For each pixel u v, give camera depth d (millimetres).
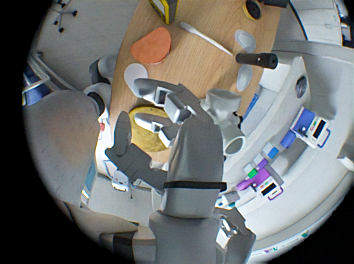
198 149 63
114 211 748
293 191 330
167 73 222
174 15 140
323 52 406
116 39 725
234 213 94
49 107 53
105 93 274
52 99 64
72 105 118
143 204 1273
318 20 666
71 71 612
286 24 1129
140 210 1103
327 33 674
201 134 72
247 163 416
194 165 56
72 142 93
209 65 241
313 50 507
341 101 253
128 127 85
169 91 105
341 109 245
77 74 665
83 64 665
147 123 133
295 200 270
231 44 234
